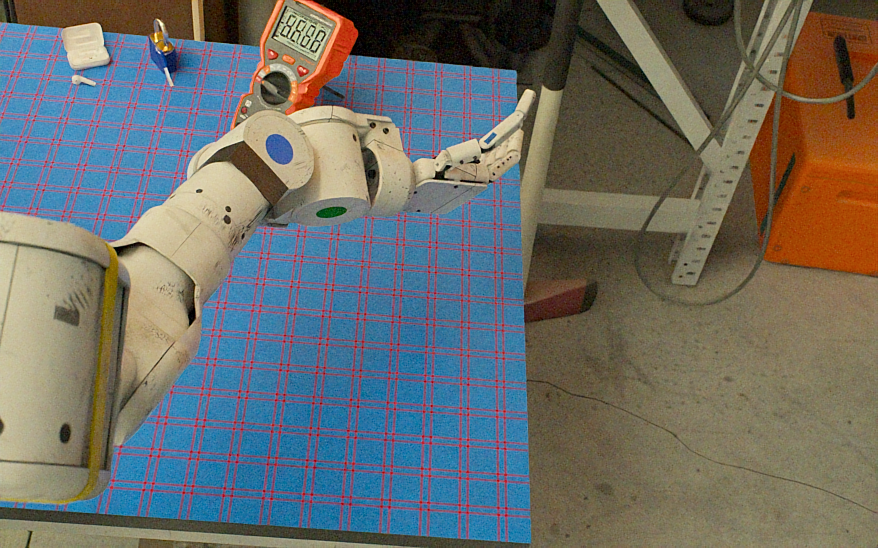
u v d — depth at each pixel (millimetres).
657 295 2461
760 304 2474
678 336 2396
